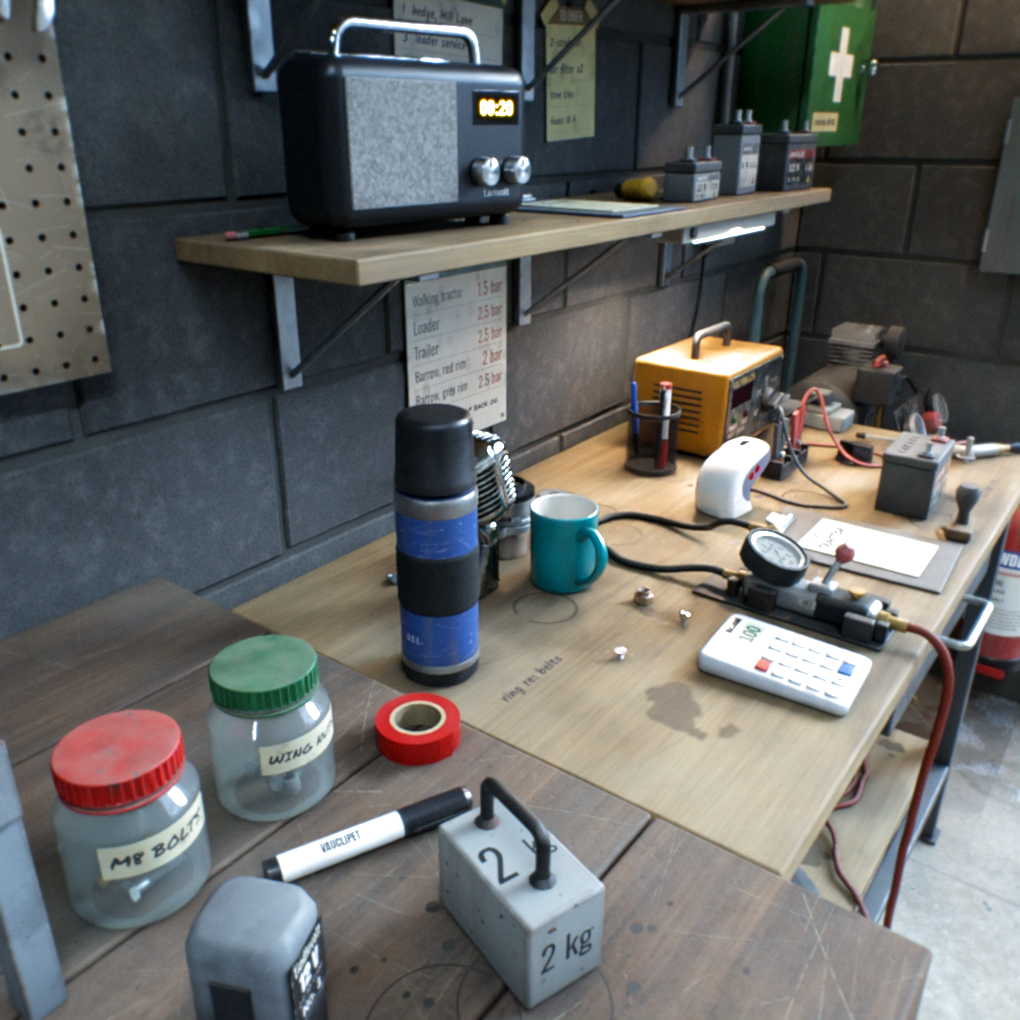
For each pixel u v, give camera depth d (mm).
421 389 1193
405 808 578
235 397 971
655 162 1546
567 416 1512
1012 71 1799
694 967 489
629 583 1070
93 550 875
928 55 1877
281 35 904
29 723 688
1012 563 1923
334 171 793
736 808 718
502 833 501
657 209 1108
